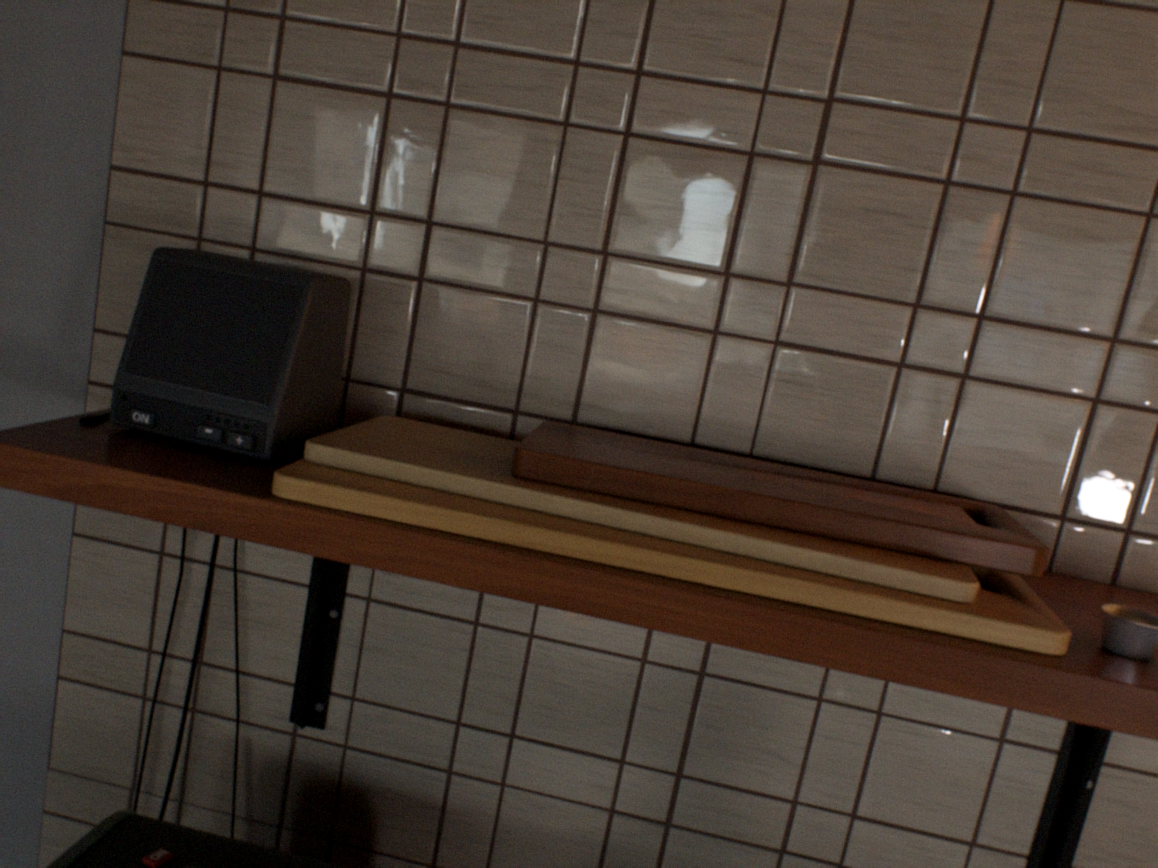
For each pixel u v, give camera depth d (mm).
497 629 1065
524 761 1080
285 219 1032
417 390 1039
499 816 1095
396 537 754
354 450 819
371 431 900
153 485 777
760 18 936
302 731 1115
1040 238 928
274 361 854
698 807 1059
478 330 1019
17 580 1149
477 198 1000
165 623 1120
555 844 1089
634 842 1075
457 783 1096
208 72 1021
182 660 1125
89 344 1093
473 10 973
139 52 1029
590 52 963
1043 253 929
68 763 1165
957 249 940
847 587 735
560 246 996
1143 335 927
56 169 1069
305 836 1133
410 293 1024
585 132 974
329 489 768
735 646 727
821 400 979
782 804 1045
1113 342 933
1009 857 1017
